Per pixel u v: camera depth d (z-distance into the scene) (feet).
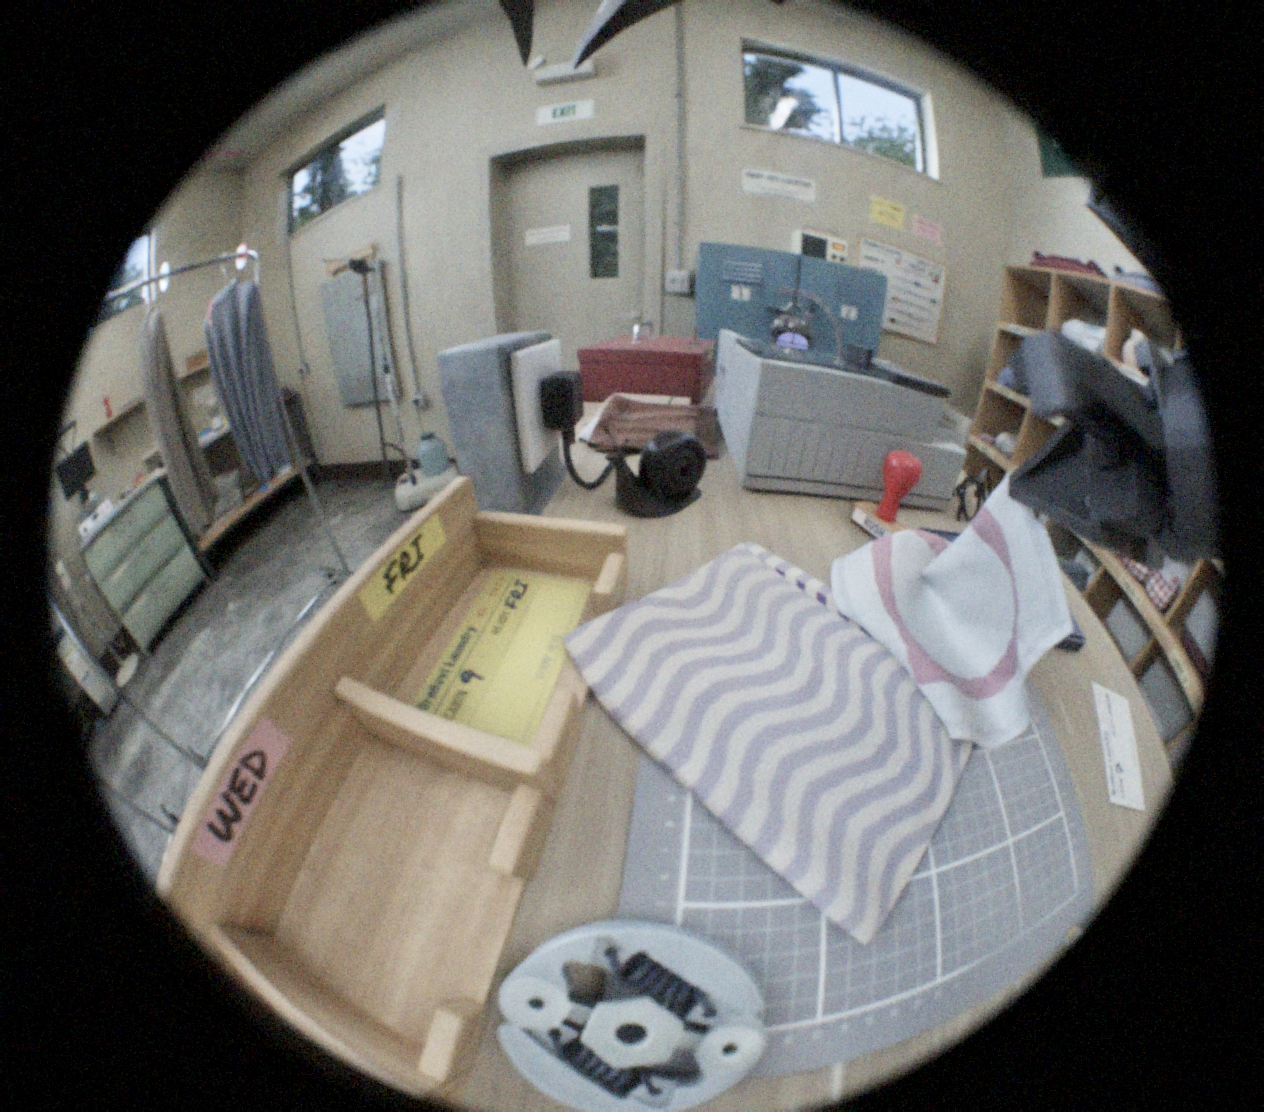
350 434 7.434
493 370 0.659
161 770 1.546
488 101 2.855
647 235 4.602
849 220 3.838
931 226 3.394
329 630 0.347
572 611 0.616
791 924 0.243
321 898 0.203
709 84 2.601
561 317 6.063
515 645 0.557
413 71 1.916
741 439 0.996
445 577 0.590
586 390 1.708
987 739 0.369
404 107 2.580
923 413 0.777
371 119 2.715
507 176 4.274
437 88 2.418
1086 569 2.732
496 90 2.695
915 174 2.834
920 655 0.461
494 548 0.688
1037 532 0.314
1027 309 2.805
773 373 0.792
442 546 0.573
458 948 0.209
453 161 3.674
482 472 0.808
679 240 4.575
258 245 3.930
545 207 4.713
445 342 6.011
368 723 0.376
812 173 3.449
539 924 0.260
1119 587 1.917
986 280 3.601
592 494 0.986
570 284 5.655
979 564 0.466
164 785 1.423
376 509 6.942
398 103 2.463
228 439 5.789
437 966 0.184
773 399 0.831
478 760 0.314
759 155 3.433
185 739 2.139
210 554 5.593
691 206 4.225
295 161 2.681
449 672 0.507
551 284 5.670
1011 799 0.280
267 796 0.216
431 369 6.370
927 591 0.662
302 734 0.289
